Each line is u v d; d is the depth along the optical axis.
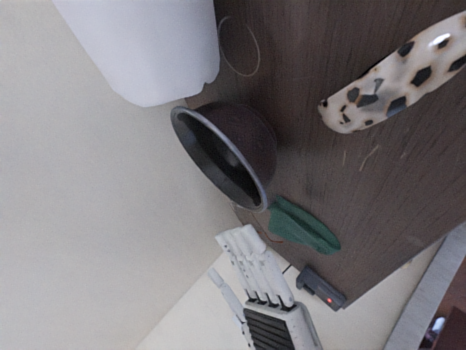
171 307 0.786
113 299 0.553
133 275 0.561
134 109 0.363
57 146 0.315
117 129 0.360
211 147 0.353
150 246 0.553
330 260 0.428
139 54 0.163
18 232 0.336
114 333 0.624
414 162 0.170
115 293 0.547
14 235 0.334
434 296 0.644
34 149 0.299
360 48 0.144
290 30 0.170
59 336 0.491
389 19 0.125
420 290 0.658
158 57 0.167
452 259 0.685
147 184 0.454
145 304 0.662
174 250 0.632
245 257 0.253
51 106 0.290
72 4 0.140
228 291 0.324
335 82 0.172
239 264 0.269
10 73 0.254
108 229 0.441
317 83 0.184
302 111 0.217
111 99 0.333
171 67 0.177
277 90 0.223
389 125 0.164
